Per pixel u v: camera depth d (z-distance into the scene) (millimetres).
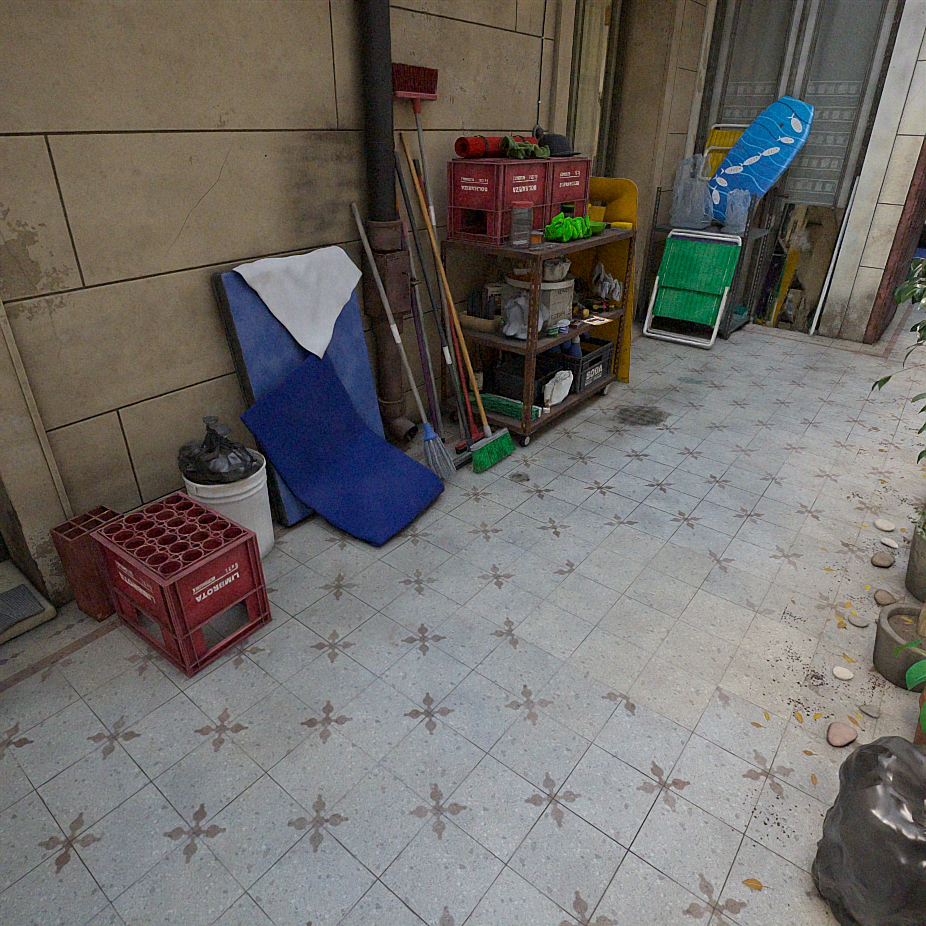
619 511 2610
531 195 2857
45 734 1616
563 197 3078
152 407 2131
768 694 1763
